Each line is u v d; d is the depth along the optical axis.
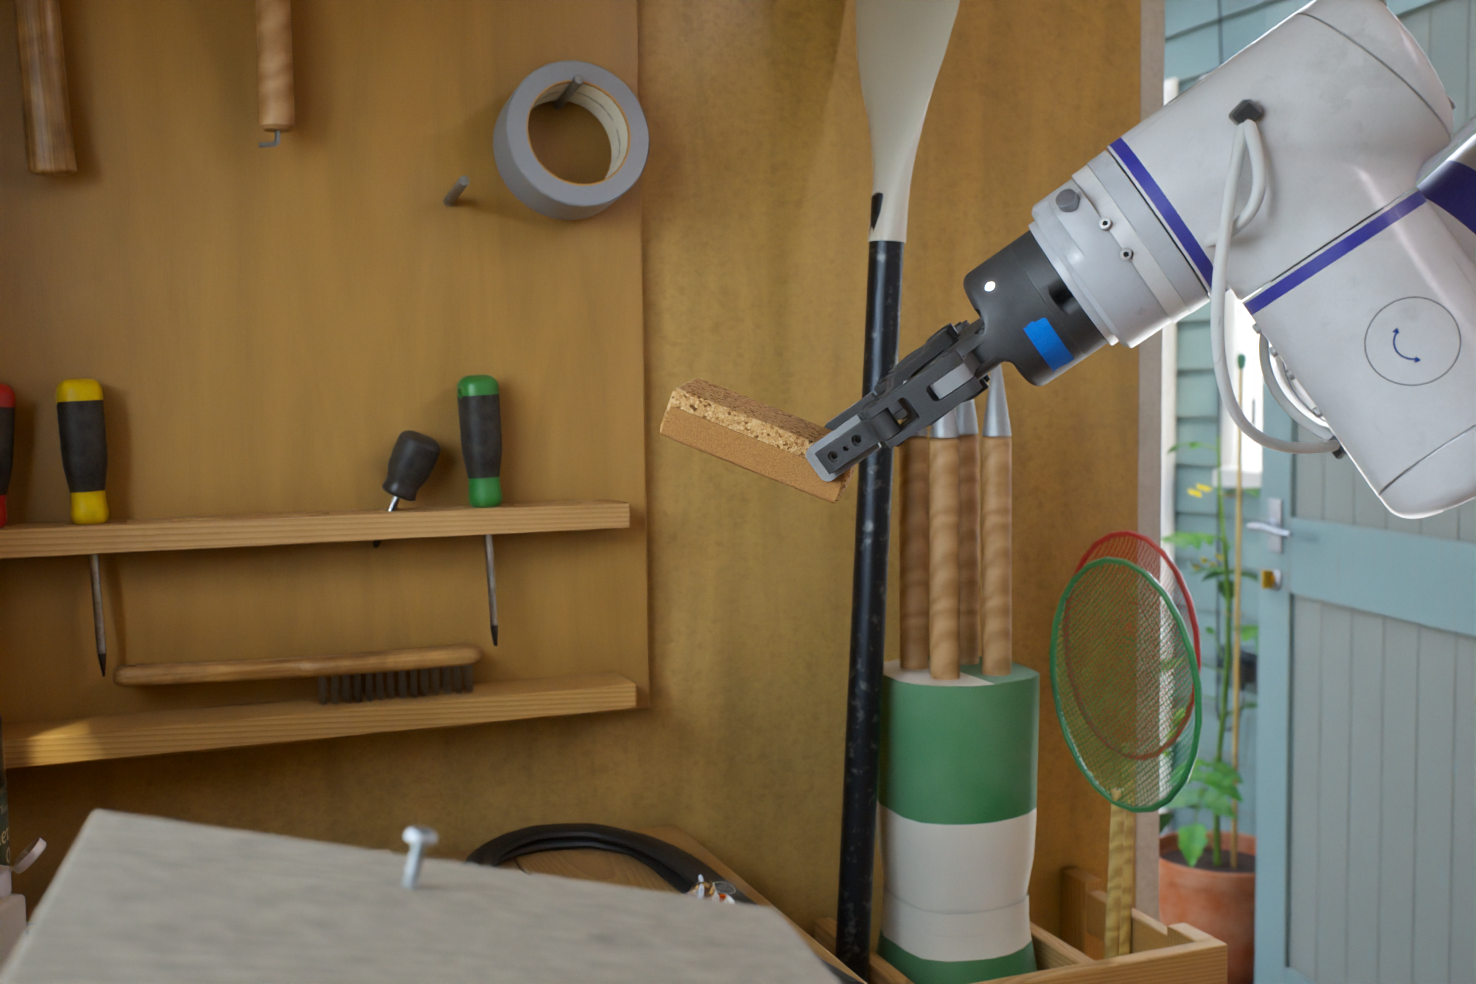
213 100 1.086
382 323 1.140
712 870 1.077
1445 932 2.292
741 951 0.390
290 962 0.314
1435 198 0.843
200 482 1.098
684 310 1.248
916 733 1.195
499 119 1.135
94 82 1.056
